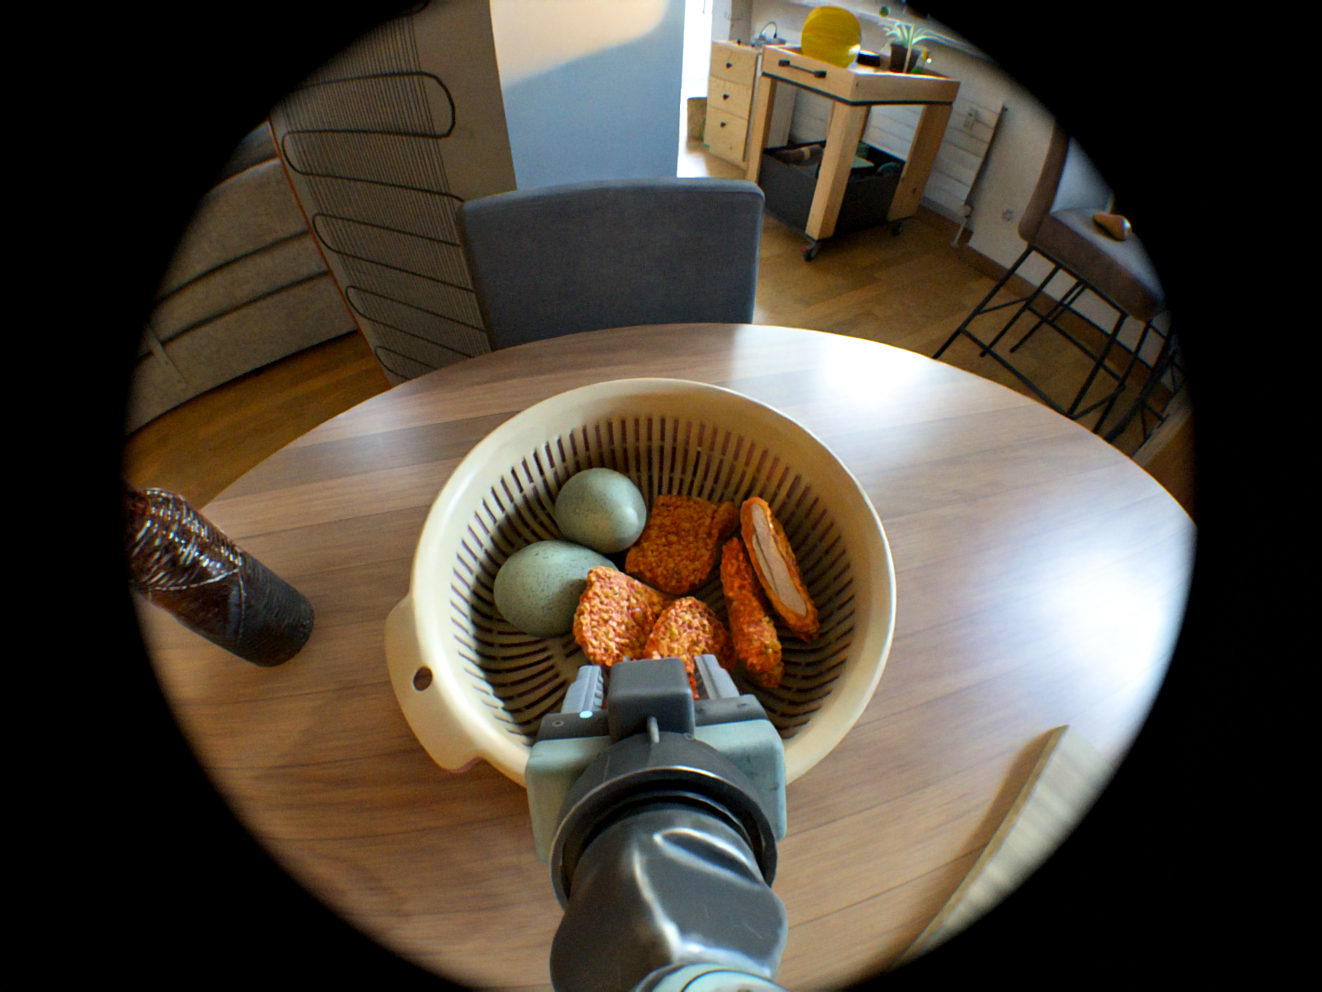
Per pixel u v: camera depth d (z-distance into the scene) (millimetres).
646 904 73
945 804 255
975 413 453
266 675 287
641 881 78
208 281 1256
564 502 300
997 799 254
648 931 70
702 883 85
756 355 494
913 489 395
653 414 327
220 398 1511
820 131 2623
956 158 2051
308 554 343
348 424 424
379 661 299
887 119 2244
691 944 68
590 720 157
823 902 227
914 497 390
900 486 396
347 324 1634
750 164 2082
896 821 251
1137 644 309
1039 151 1642
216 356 1420
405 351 897
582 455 339
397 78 480
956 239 2273
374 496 377
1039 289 1399
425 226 616
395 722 277
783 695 274
